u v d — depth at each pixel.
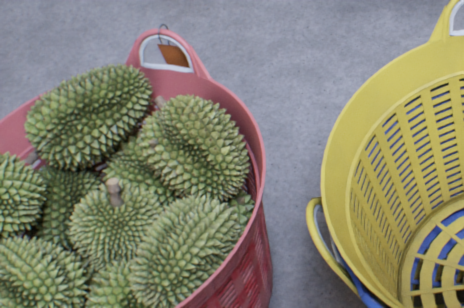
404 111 1.639
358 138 1.547
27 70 2.523
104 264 1.636
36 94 2.445
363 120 1.556
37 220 1.682
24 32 2.650
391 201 1.715
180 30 2.576
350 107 1.518
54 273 1.490
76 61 2.527
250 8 2.614
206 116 1.620
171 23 2.604
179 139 1.596
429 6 2.531
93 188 1.743
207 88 1.753
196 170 1.585
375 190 1.633
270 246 1.993
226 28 2.560
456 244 1.938
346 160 1.506
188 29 2.575
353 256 1.348
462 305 1.776
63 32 2.629
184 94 1.801
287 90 2.348
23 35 2.640
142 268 1.415
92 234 1.591
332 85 2.343
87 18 2.665
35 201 1.600
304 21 2.544
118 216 1.600
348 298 1.876
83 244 1.621
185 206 1.539
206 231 1.491
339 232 1.360
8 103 2.431
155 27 2.599
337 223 1.378
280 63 2.427
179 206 1.549
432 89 1.676
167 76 1.786
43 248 1.558
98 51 2.549
